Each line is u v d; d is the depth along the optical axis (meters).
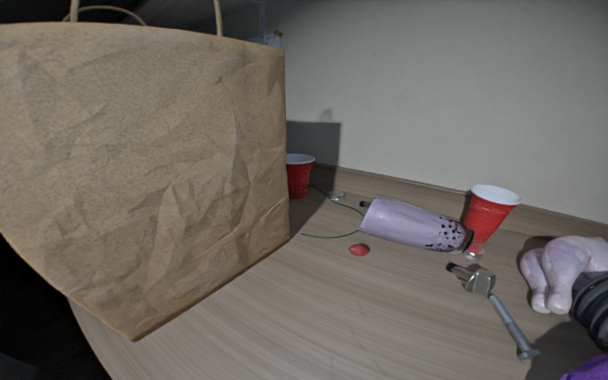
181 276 0.193
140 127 0.127
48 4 0.635
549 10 0.165
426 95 0.350
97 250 0.123
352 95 0.426
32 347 0.517
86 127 0.100
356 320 0.202
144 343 0.157
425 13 0.271
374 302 0.226
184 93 0.142
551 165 0.279
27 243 0.085
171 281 0.184
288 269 0.282
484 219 0.293
